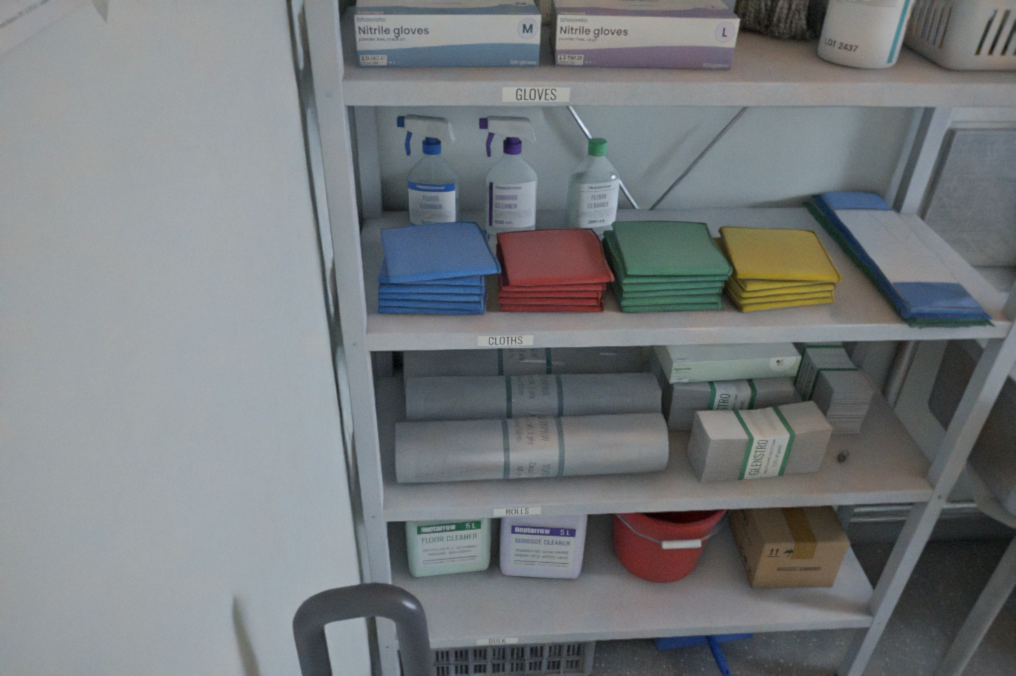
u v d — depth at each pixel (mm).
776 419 1483
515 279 1203
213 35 634
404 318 1231
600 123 1480
